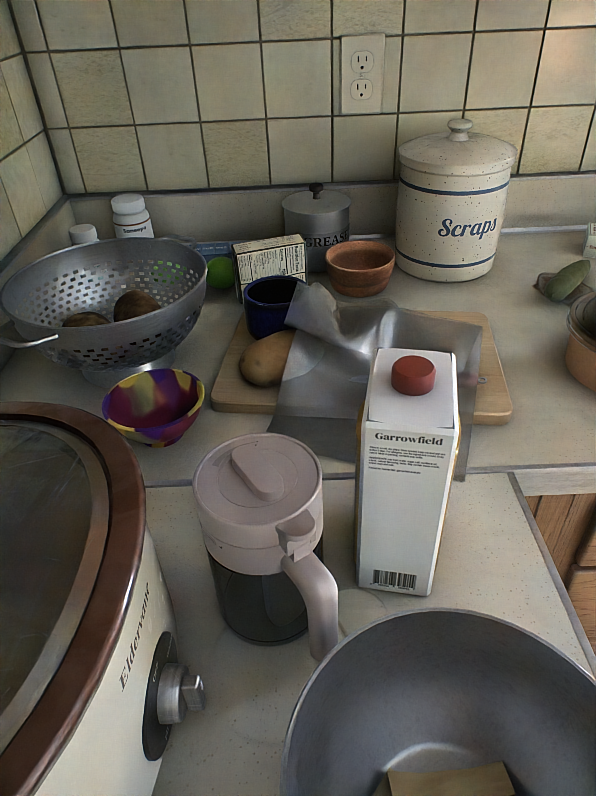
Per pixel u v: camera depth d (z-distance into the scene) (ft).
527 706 1.191
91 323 2.277
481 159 2.614
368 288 2.826
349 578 1.591
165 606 1.250
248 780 1.208
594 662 1.378
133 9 2.779
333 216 2.970
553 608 1.496
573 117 3.126
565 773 1.117
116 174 3.257
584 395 2.199
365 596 1.545
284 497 1.206
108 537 1.036
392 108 3.076
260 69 2.950
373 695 1.235
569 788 1.102
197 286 2.163
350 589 1.564
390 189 3.312
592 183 3.318
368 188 3.306
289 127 3.123
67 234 3.255
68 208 3.286
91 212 3.355
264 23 2.826
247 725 1.295
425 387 1.251
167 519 1.785
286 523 1.148
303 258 2.802
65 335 1.975
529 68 2.973
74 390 2.350
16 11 2.772
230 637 1.466
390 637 1.209
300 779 1.042
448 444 1.186
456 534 1.698
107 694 0.892
